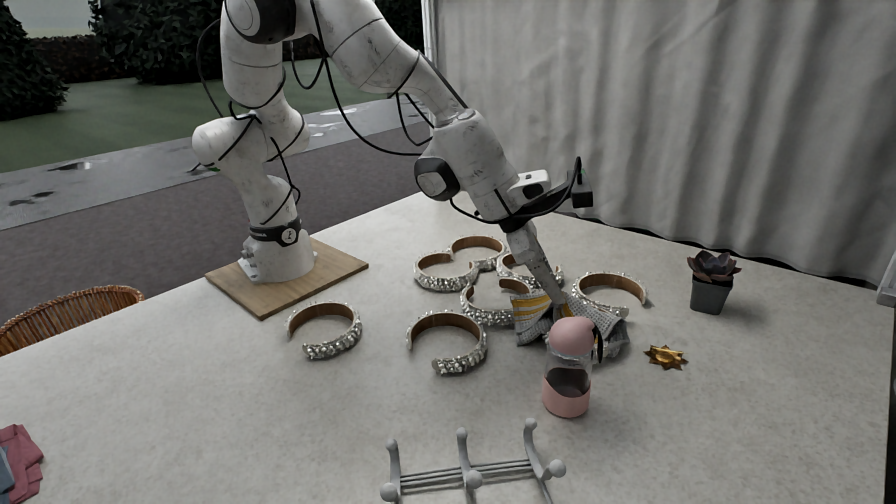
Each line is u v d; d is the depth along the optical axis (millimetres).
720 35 964
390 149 5425
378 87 742
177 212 3822
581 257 1132
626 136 1173
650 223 1242
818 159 937
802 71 894
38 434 708
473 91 1465
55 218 3861
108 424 719
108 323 983
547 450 629
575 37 1182
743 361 766
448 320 894
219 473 625
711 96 1020
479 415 692
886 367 734
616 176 1230
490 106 1436
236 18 689
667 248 1150
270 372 809
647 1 1032
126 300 1799
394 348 850
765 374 736
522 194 710
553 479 589
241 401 748
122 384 802
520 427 667
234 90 856
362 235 1332
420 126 6603
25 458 647
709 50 981
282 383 781
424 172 750
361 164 4881
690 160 1089
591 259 1120
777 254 1061
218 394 766
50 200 4322
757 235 1057
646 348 809
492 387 744
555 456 619
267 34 699
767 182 1001
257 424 701
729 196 1068
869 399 677
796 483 565
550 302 827
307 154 5435
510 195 709
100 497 602
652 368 763
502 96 1412
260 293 1036
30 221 3813
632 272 1052
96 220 3757
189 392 774
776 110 947
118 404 758
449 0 1399
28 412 753
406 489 588
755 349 791
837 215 933
